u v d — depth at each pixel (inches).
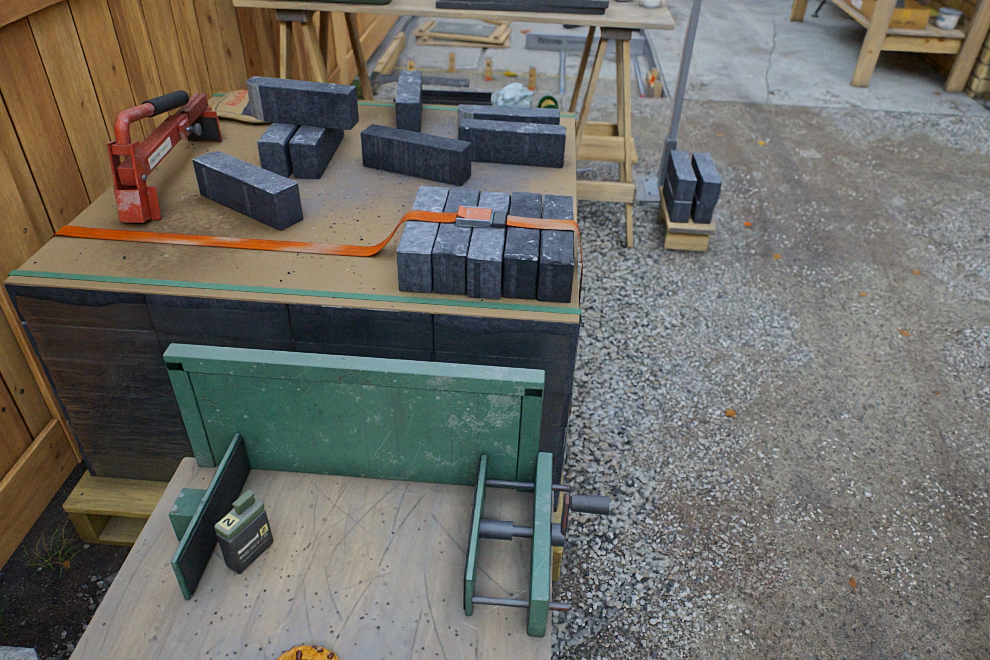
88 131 63.63
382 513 43.17
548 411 51.55
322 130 62.06
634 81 171.32
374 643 36.69
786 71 168.01
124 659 35.58
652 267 97.74
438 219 50.12
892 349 84.72
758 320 88.52
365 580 39.54
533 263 46.70
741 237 104.80
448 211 51.25
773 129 138.62
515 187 61.71
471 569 36.48
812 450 71.26
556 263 46.47
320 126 62.47
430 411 41.41
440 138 61.60
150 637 36.53
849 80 164.32
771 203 113.70
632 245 100.95
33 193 57.28
